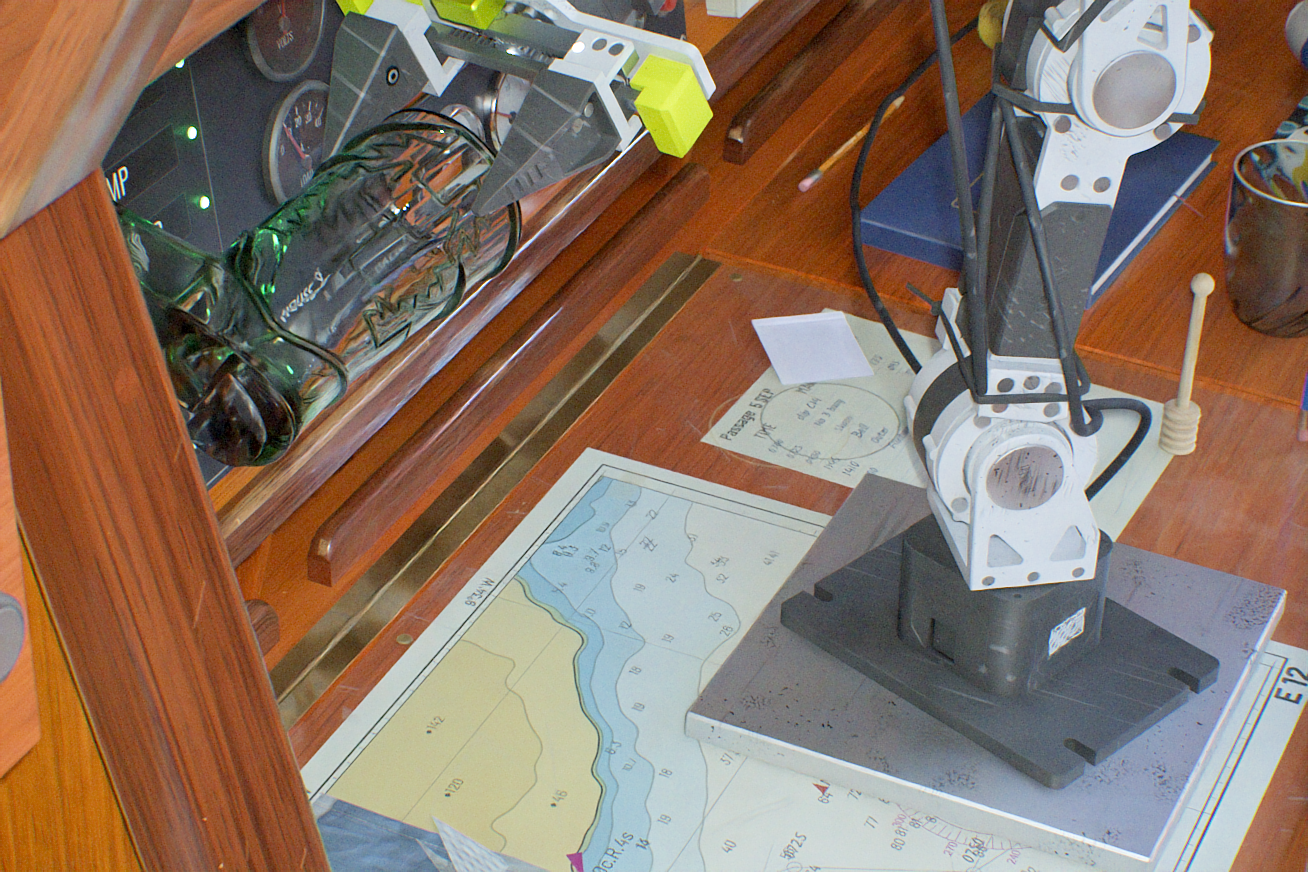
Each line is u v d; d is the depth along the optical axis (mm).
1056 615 1415
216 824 788
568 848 1366
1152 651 1456
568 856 1361
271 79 1240
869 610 1478
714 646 1495
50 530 754
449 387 1690
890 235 1824
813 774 1405
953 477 1371
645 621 1511
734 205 1875
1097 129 1277
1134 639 1464
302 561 1547
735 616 1516
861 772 1391
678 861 1360
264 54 1238
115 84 660
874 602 1484
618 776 1409
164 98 1180
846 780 1398
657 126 1136
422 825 1376
